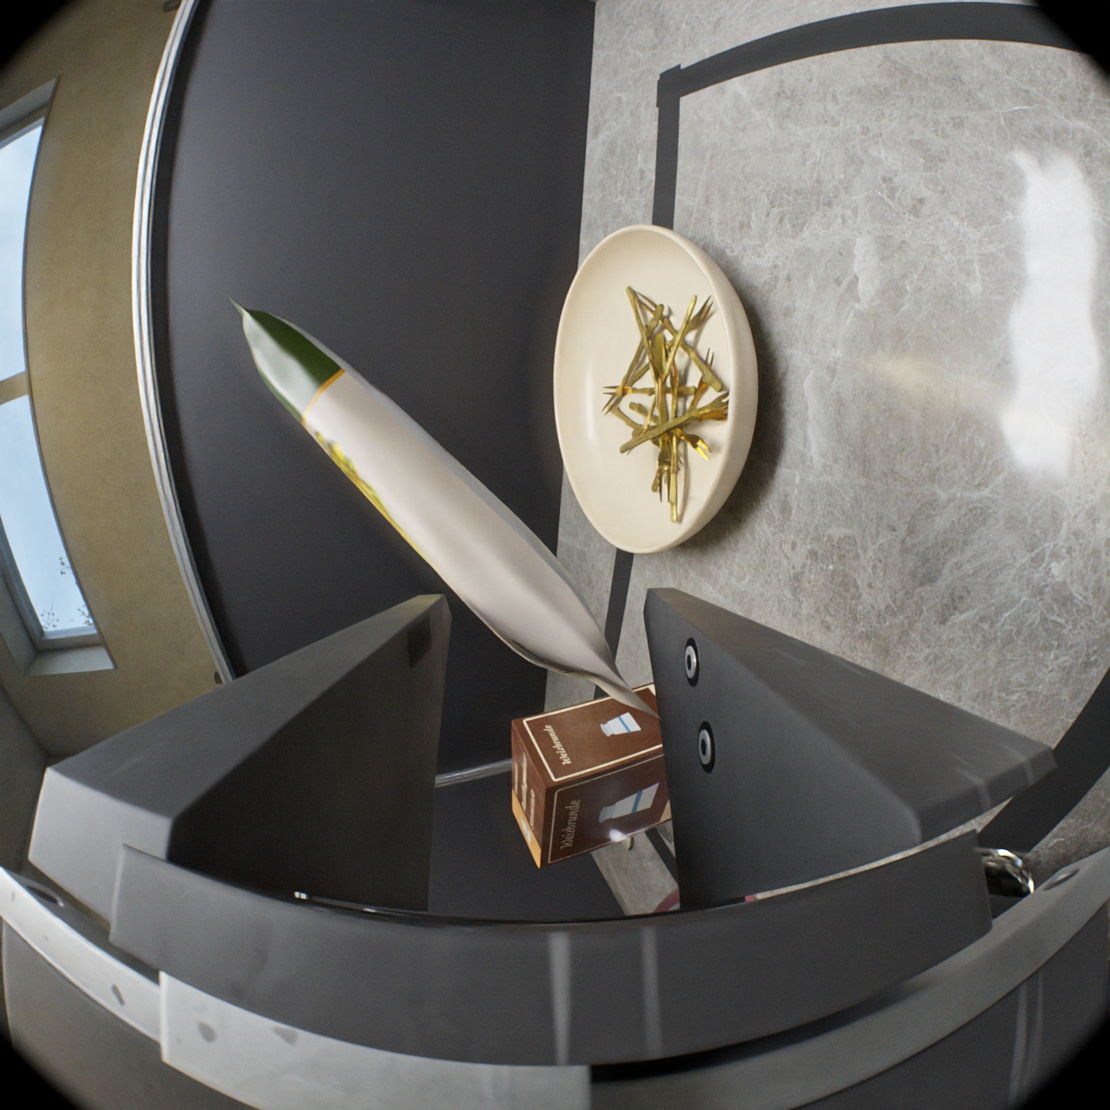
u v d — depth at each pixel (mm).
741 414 296
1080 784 115
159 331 398
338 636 76
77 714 1268
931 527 220
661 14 271
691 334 379
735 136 275
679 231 375
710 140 300
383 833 61
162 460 454
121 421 1001
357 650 68
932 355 198
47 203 537
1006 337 150
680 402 412
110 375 925
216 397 469
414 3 291
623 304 463
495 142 442
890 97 144
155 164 284
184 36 188
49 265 652
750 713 52
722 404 339
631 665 588
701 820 68
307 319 474
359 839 53
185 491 500
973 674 196
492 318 560
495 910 688
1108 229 64
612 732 351
